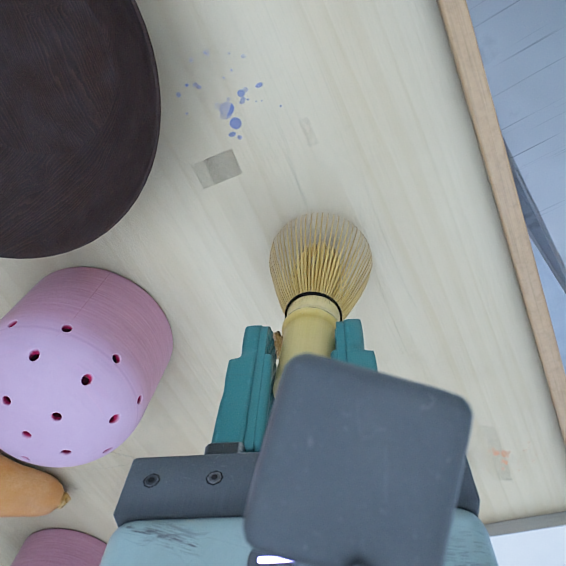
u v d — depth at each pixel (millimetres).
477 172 279
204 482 147
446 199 288
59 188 293
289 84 267
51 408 272
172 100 278
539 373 337
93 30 264
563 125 373
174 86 274
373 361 199
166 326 345
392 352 342
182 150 291
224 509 138
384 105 267
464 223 293
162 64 270
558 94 364
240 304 337
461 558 120
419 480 62
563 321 1188
